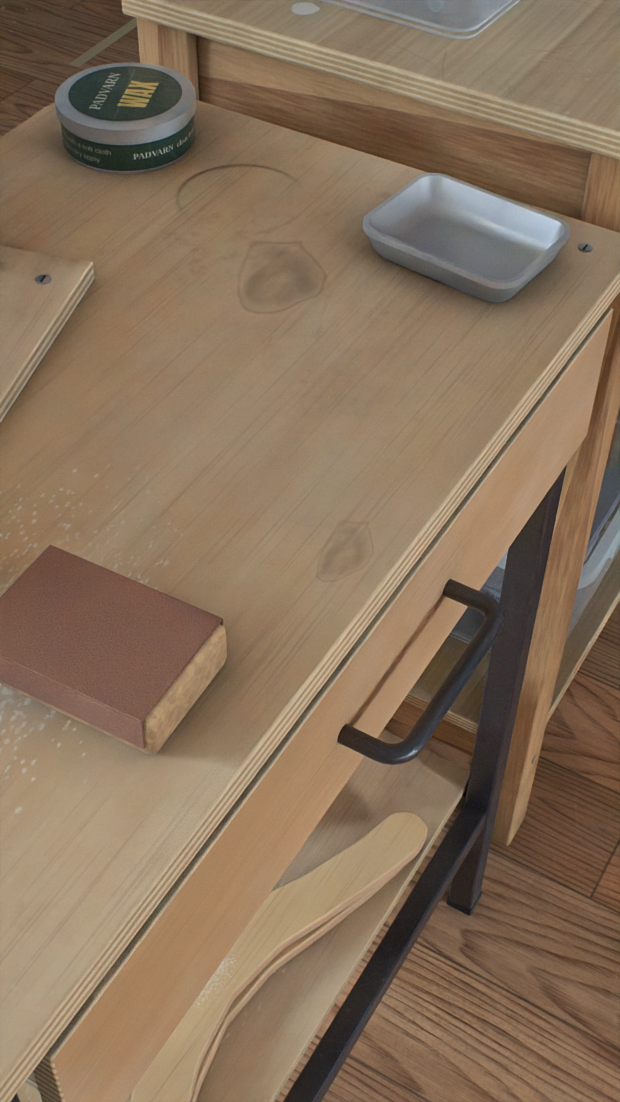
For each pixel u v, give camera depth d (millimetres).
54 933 493
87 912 499
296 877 1145
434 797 1203
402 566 632
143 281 777
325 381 716
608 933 1329
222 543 632
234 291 771
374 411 699
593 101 850
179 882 531
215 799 534
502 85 863
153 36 977
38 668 545
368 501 653
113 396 705
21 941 490
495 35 912
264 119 987
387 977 1097
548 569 1107
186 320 751
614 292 795
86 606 568
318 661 583
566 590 1120
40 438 681
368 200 840
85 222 818
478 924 1334
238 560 624
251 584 614
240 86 979
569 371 764
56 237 807
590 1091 1220
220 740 553
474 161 916
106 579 579
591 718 1512
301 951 1098
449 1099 1213
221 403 702
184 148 868
